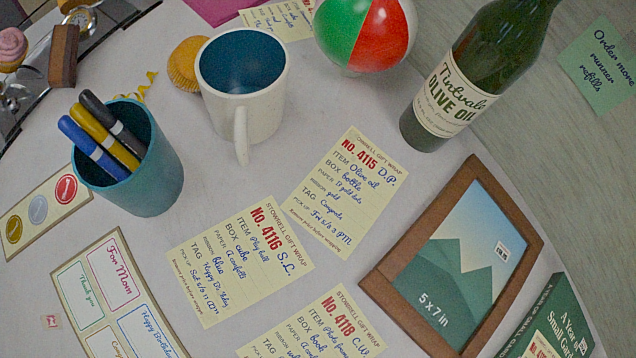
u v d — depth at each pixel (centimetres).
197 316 25.9
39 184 26.5
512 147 33.6
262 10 38.9
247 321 26.7
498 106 32.0
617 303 26.2
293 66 36.5
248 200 30.5
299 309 27.8
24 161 27.1
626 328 25.2
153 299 25.6
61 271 24.2
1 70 23.9
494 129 34.6
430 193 33.7
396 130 35.7
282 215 30.5
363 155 33.8
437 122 28.8
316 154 33.1
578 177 26.5
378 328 28.2
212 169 30.9
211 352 25.2
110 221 27.4
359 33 26.2
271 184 31.4
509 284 30.0
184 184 30.0
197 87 30.3
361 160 33.6
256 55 29.0
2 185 25.5
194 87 30.1
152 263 27.0
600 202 24.8
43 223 25.3
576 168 26.2
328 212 31.3
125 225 27.6
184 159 30.8
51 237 25.4
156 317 25.0
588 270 30.0
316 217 30.9
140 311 24.9
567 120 24.5
